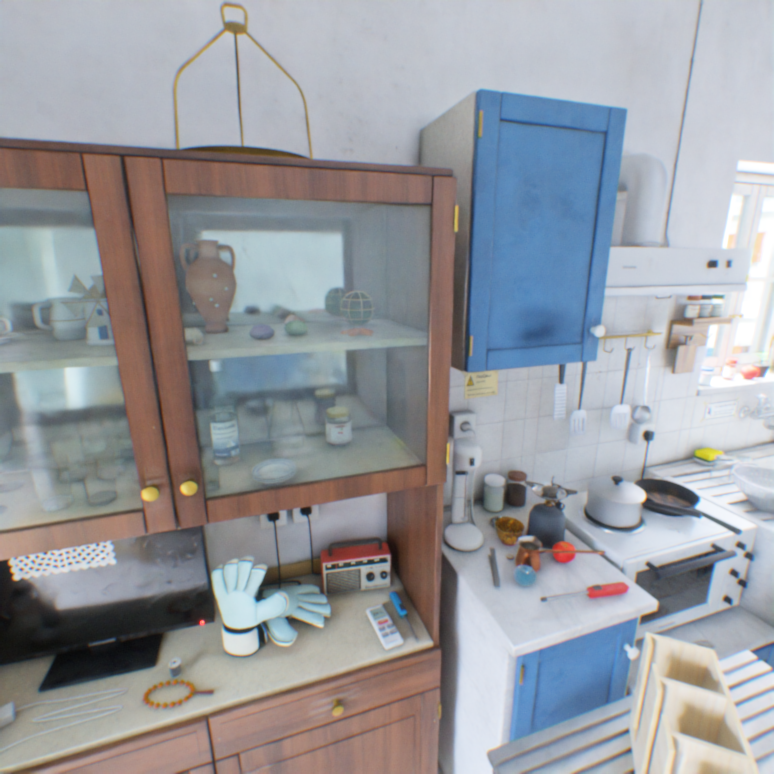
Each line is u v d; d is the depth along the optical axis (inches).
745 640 55.56
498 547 53.81
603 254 45.76
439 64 48.09
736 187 72.97
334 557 54.06
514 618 42.99
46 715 40.07
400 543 55.71
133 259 29.23
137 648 46.62
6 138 26.30
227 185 29.92
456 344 45.43
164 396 32.00
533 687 42.92
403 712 48.03
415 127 48.95
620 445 71.50
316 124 45.68
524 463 65.89
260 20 41.89
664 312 67.32
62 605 43.08
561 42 51.87
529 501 64.23
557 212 43.08
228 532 53.86
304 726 44.01
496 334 44.34
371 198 33.21
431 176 35.16
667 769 27.76
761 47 61.21
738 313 80.70
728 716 30.11
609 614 43.42
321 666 44.95
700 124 61.16
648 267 50.55
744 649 54.77
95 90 39.27
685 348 68.17
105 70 39.15
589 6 51.86
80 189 27.42
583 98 54.55
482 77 49.93
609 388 67.60
